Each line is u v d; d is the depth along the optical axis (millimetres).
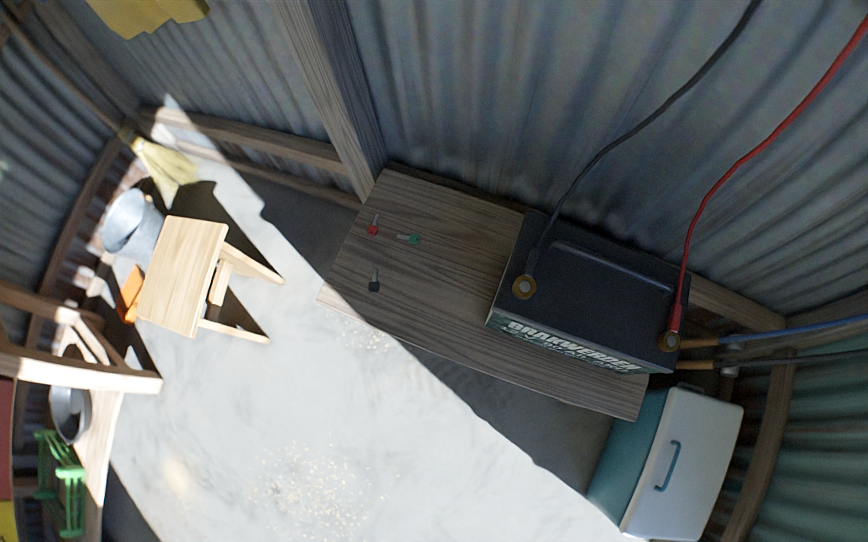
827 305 524
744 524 505
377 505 909
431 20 439
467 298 698
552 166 666
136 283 1179
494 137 673
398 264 727
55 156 775
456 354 663
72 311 919
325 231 1218
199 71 753
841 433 372
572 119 530
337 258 736
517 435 974
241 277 1172
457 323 683
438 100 610
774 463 551
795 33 191
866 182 251
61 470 583
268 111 855
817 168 319
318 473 945
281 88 750
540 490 909
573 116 523
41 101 610
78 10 509
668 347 447
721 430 649
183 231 775
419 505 908
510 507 895
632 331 478
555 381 637
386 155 845
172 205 1217
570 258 519
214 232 768
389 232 751
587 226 797
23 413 661
